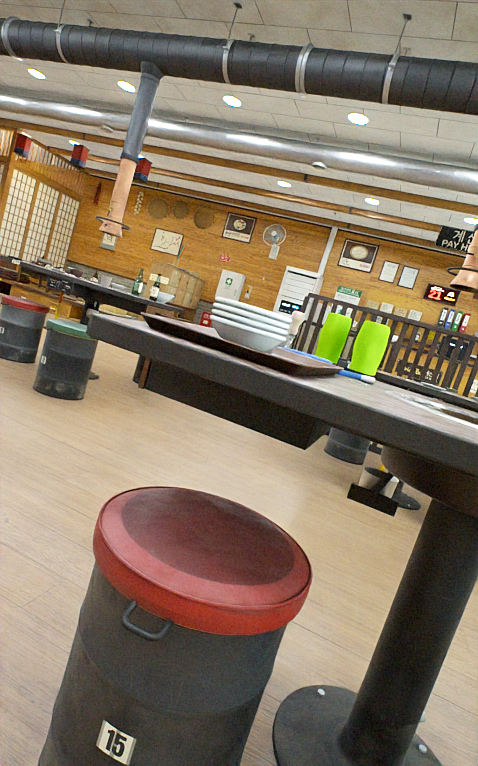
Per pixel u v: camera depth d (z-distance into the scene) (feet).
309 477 9.015
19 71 16.772
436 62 8.612
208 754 2.024
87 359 9.312
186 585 1.848
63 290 10.477
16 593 3.584
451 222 18.899
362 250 24.580
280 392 1.754
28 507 4.860
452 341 17.832
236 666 1.958
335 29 9.574
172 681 1.897
